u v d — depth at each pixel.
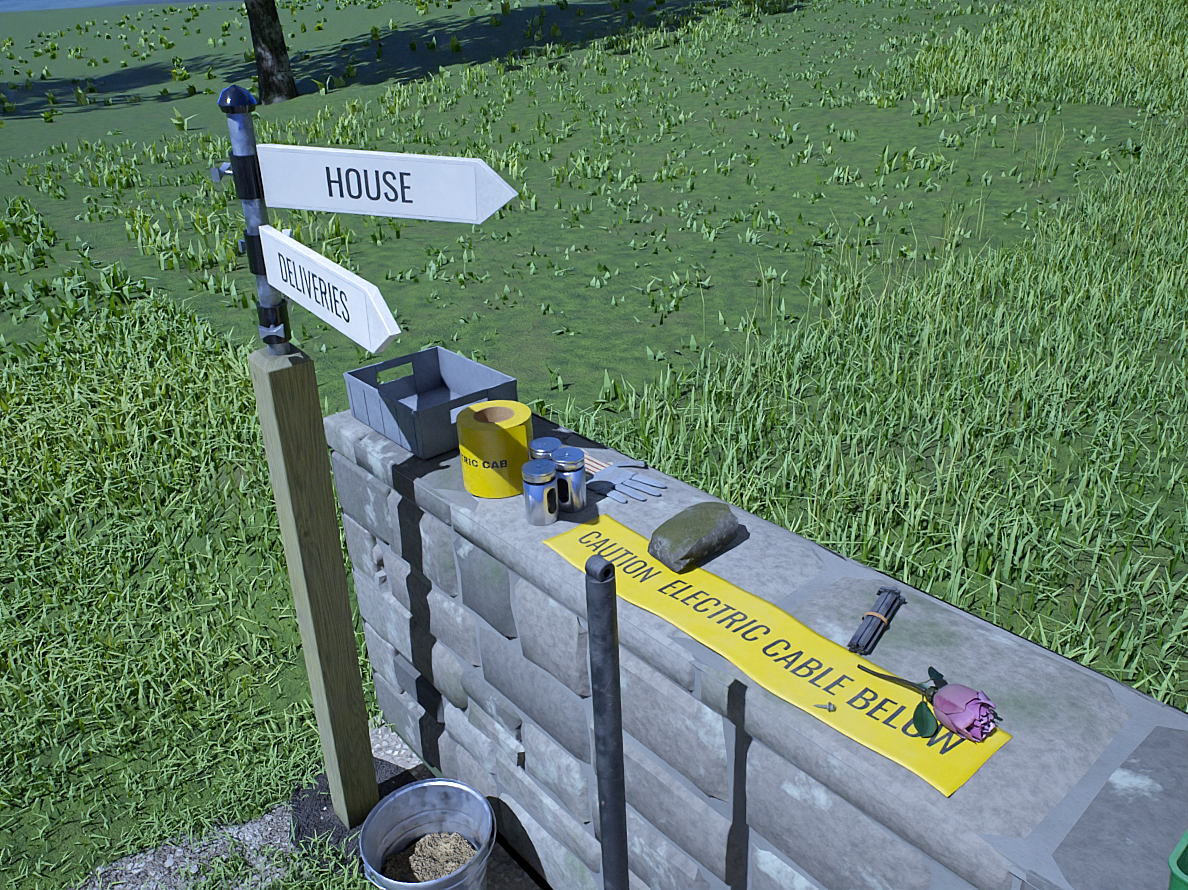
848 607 1.403
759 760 1.278
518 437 1.731
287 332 1.609
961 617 1.382
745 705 1.251
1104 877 0.955
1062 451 2.634
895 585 1.468
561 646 1.617
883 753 1.123
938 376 2.971
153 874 2.135
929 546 2.205
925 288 3.825
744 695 1.247
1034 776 1.083
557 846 1.945
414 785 2.026
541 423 2.116
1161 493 2.401
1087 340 3.443
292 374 1.624
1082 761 1.111
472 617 1.922
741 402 3.004
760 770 1.279
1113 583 2.052
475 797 1.993
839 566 1.528
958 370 3.210
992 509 2.354
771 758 1.268
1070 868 0.974
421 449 1.919
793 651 1.309
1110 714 1.178
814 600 1.438
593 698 1.034
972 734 1.126
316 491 1.758
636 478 1.808
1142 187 4.936
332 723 2.037
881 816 1.109
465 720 2.131
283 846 2.192
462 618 1.937
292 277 1.449
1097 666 1.805
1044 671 1.248
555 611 1.608
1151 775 1.078
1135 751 1.125
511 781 2.005
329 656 1.951
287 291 1.485
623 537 1.617
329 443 2.200
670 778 1.497
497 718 1.951
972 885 1.041
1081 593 2.021
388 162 1.410
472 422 1.745
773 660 1.293
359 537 2.248
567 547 1.595
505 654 1.826
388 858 1.988
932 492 2.436
